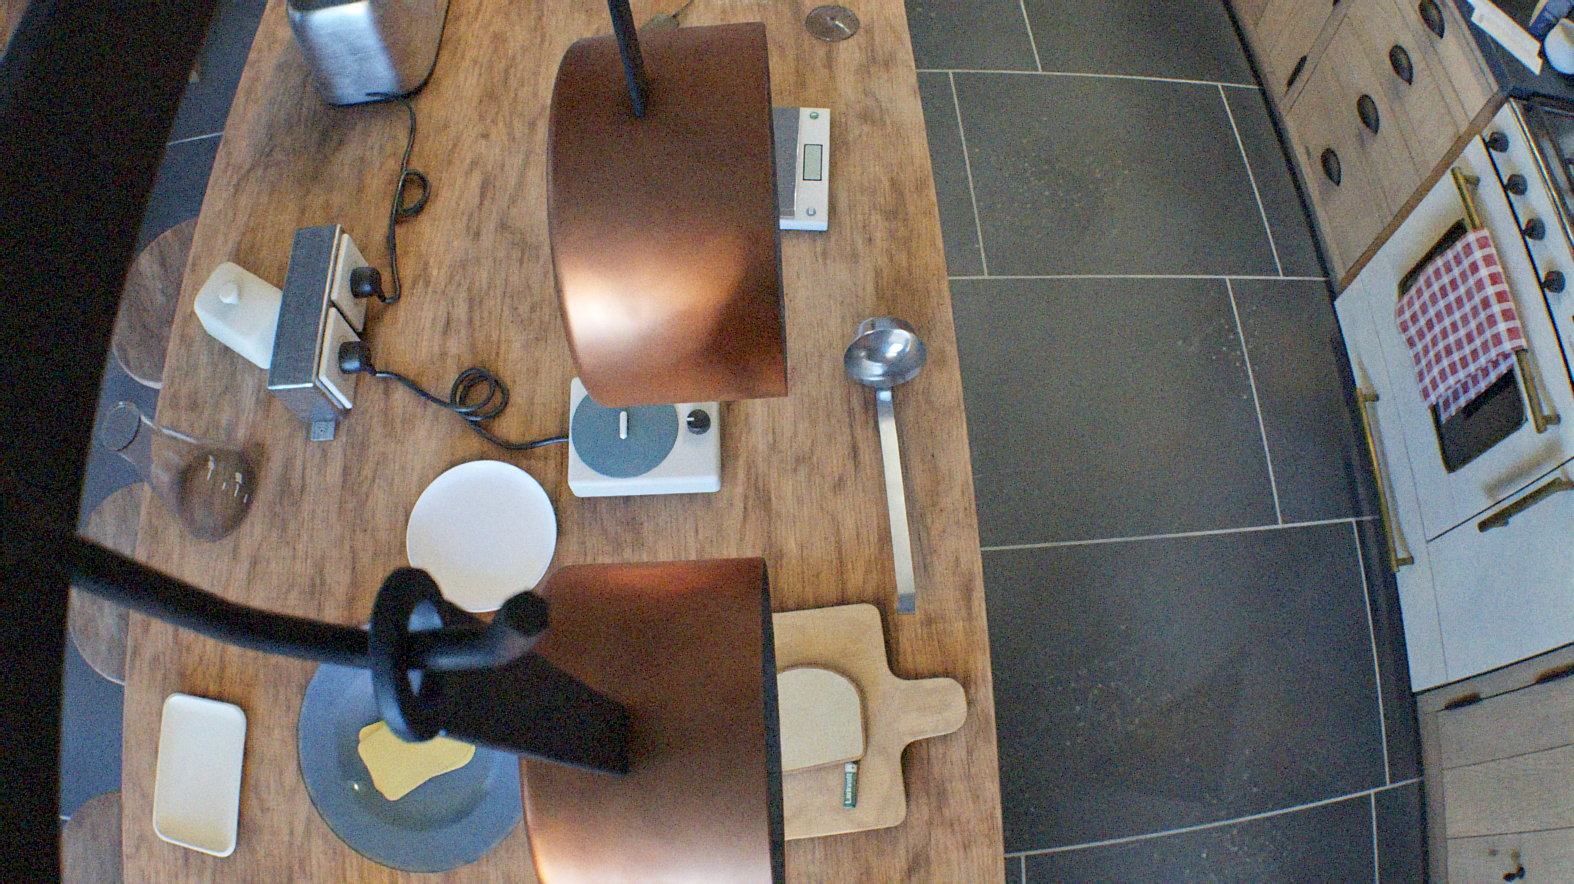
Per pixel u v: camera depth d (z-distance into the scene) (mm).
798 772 926
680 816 283
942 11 2478
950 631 992
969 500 1041
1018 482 2016
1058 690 1865
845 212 1166
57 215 83
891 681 957
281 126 1233
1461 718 1589
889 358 1094
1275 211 2263
